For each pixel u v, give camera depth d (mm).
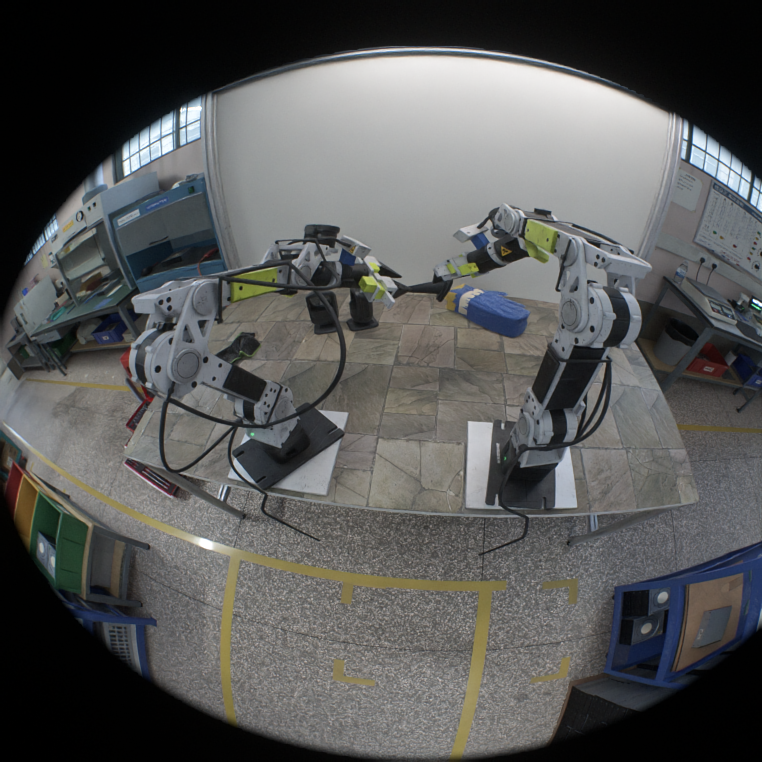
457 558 1092
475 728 459
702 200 833
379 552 1101
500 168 602
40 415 1351
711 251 1094
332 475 573
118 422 1418
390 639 837
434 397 708
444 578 1032
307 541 1109
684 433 1506
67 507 617
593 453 616
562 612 897
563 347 350
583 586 972
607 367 363
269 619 840
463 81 310
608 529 858
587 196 629
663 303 1628
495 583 1013
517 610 924
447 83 323
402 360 785
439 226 811
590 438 642
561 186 620
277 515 1174
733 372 1711
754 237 832
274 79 229
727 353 1848
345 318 906
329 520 1181
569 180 593
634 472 581
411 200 732
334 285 357
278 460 548
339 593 966
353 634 842
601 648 729
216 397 689
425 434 642
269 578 974
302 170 616
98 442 1293
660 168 435
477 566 1067
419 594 983
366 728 453
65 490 989
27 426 1227
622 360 832
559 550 1099
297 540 1108
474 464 587
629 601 764
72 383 1648
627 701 283
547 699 558
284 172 614
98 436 1324
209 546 1025
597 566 1030
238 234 812
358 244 448
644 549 1055
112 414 1457
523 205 708
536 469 509
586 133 415
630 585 765
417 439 634
